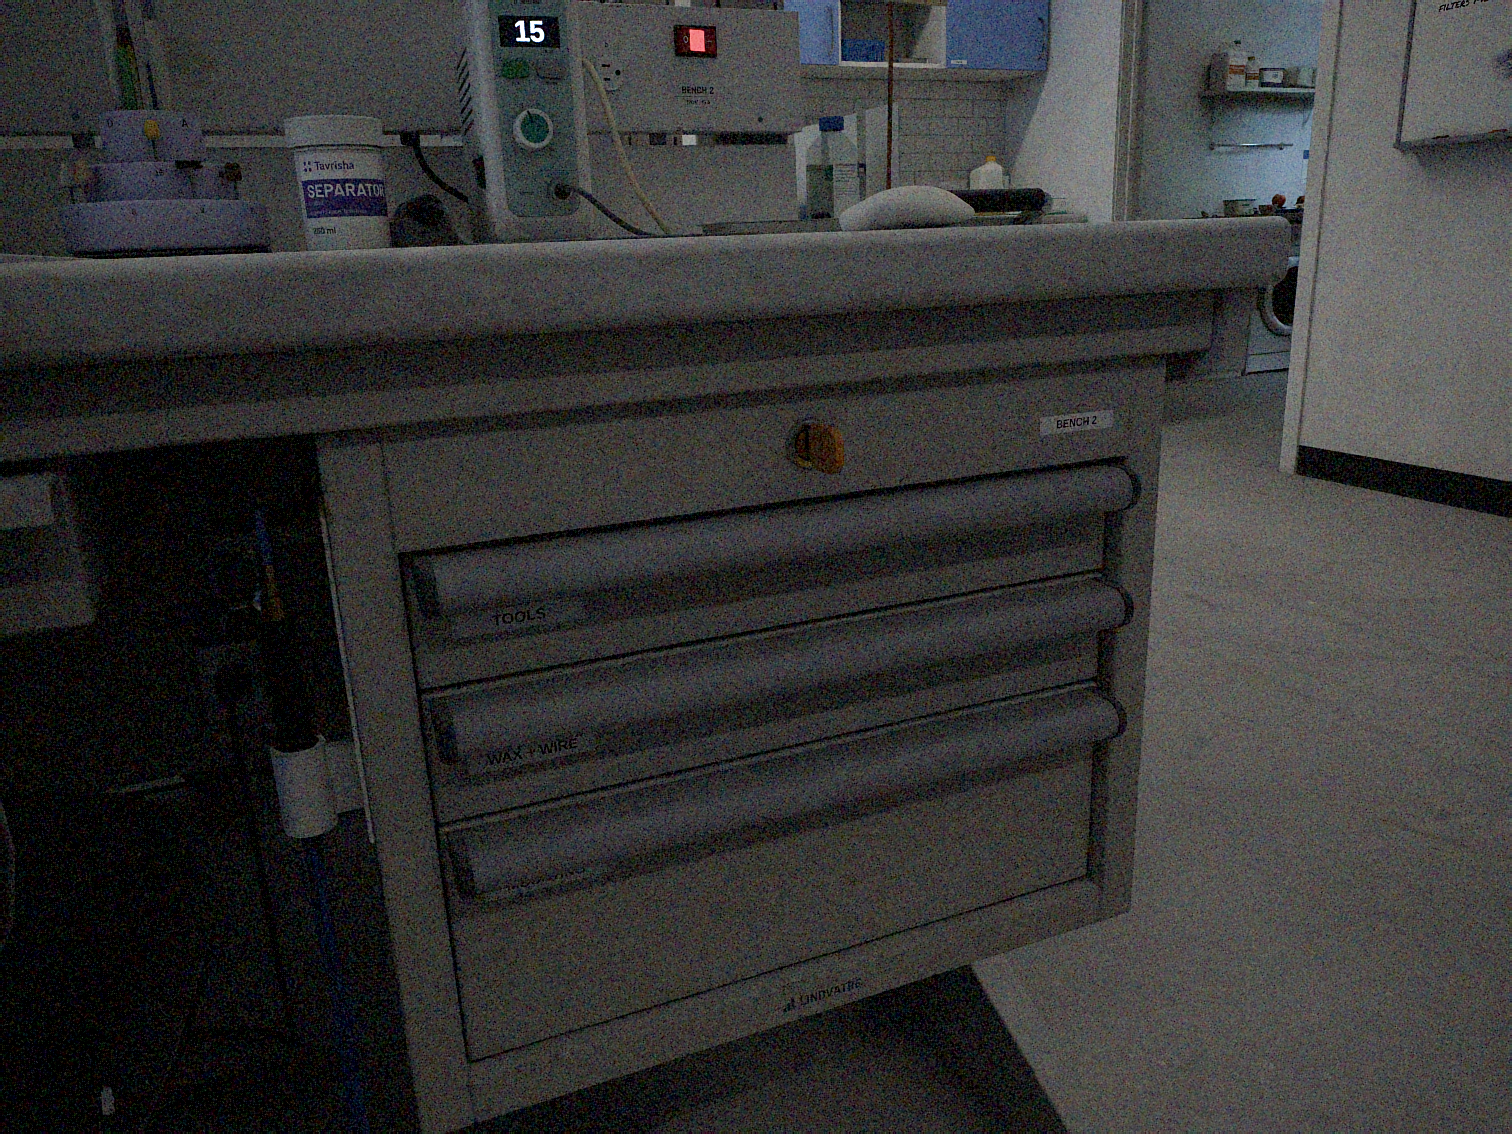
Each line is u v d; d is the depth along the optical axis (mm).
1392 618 2379
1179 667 2161
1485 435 3172
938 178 4946
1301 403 3733
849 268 539
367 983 1312
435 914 583
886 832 704
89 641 1045
